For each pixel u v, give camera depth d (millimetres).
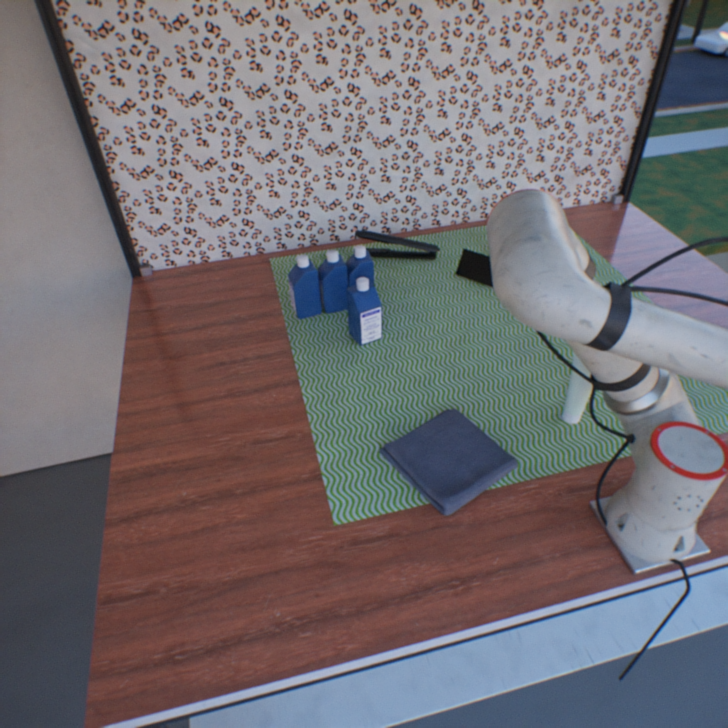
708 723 1494
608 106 1737
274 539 1014
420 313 1510
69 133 1494
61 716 1562
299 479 1113
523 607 905
